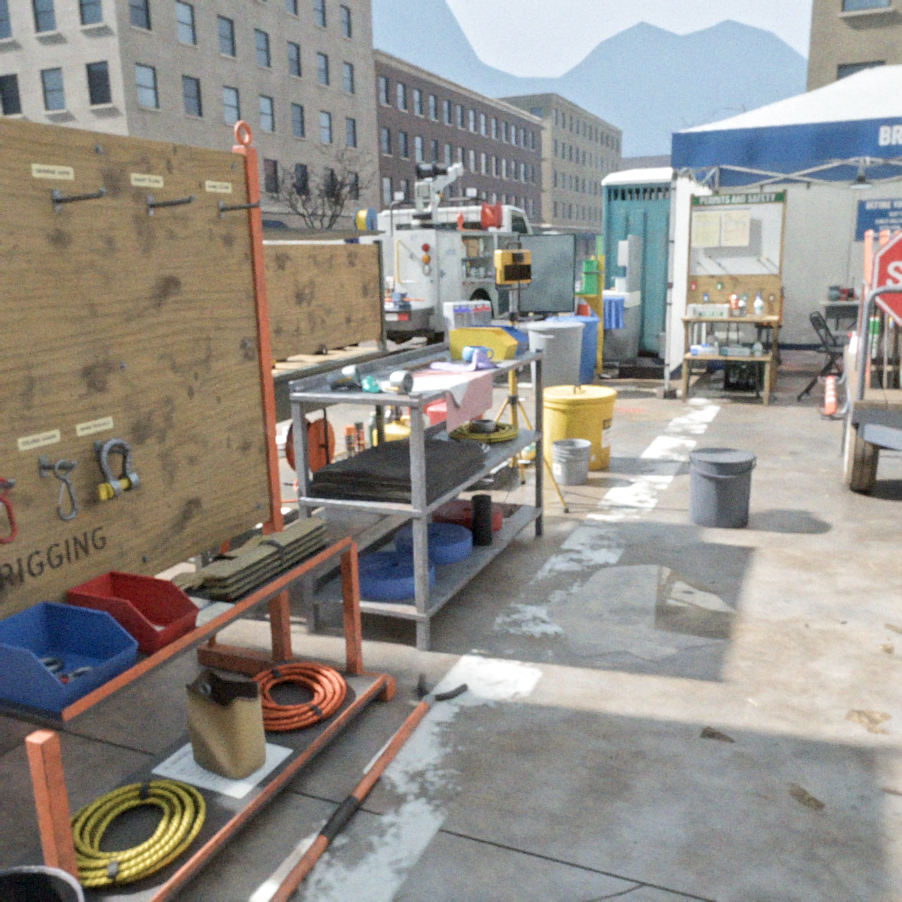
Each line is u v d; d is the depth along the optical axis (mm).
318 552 2536
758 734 2474
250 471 2608
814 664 2877
